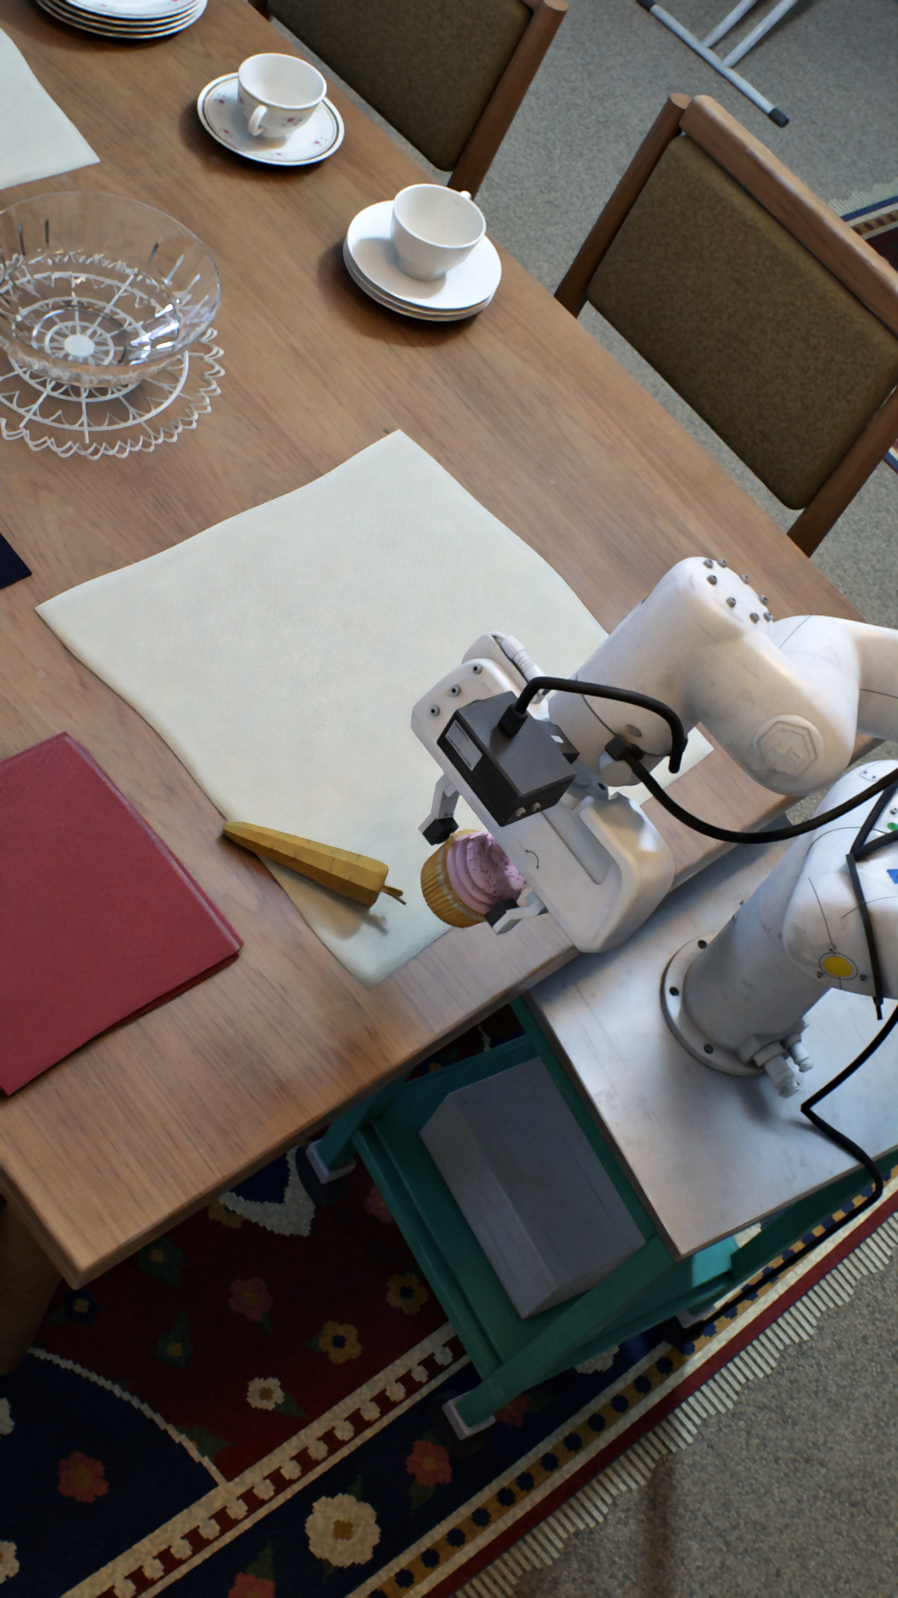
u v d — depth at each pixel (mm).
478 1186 1812
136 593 1461
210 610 1473
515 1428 1981
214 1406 1901
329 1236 2040
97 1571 1771
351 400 1638
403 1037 1327
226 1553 1820
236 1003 1303
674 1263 1456
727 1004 1499
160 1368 1906
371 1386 1962
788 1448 2062
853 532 2886
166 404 1573
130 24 1807
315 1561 1841
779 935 1417
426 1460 1934
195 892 1326
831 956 1286
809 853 1336
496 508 1619
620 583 1615
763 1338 2126
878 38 3756
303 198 1765
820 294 1695
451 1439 1921
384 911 1376
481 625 1545
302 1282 2002
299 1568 1833
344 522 1560
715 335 1798
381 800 1426
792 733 1101
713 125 1717
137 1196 1208
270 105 1726
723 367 1806
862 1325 2173
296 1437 1908
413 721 1249
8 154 1685
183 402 1581
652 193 1785
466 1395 1855
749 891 1643
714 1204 1471
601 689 1083
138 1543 1799
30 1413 1839
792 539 1831
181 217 1703
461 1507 1916
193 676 1435
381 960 1354
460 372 1696
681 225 1776
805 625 1180
